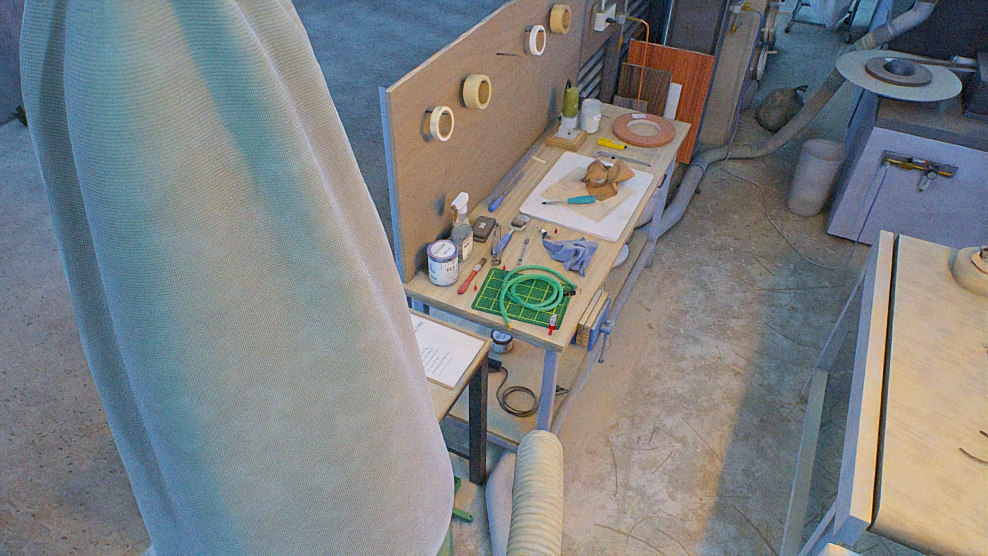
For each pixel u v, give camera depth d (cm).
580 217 256.3
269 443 77.4
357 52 571.0
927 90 331.2
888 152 342.3
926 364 199.1
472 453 253.8
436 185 224.1
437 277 224.7
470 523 254.6
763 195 421.7
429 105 202.7
